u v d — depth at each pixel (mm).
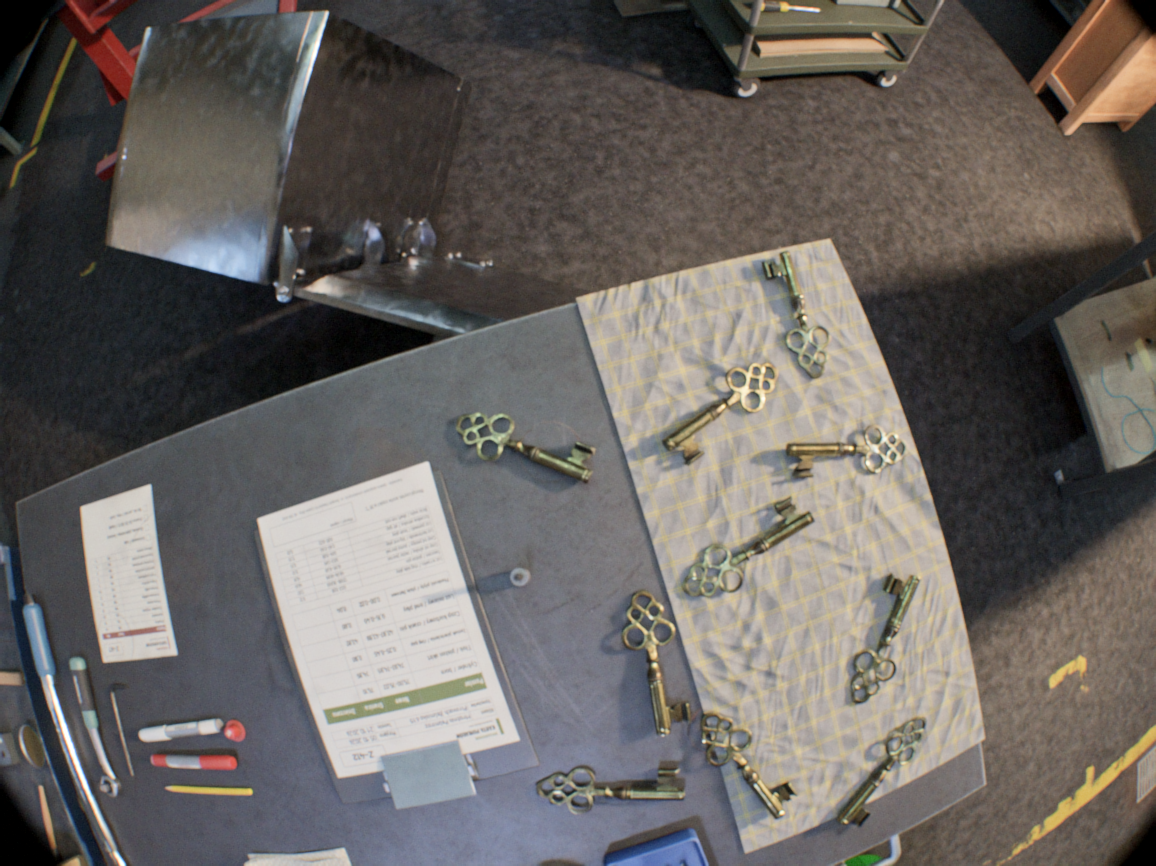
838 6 1430
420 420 626
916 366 1529
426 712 556
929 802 527
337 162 994
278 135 834
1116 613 1356
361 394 632
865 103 1738
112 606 575
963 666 560
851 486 606
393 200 1270
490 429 616
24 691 578
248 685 562
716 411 608
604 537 600
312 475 613
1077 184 1704
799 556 591
